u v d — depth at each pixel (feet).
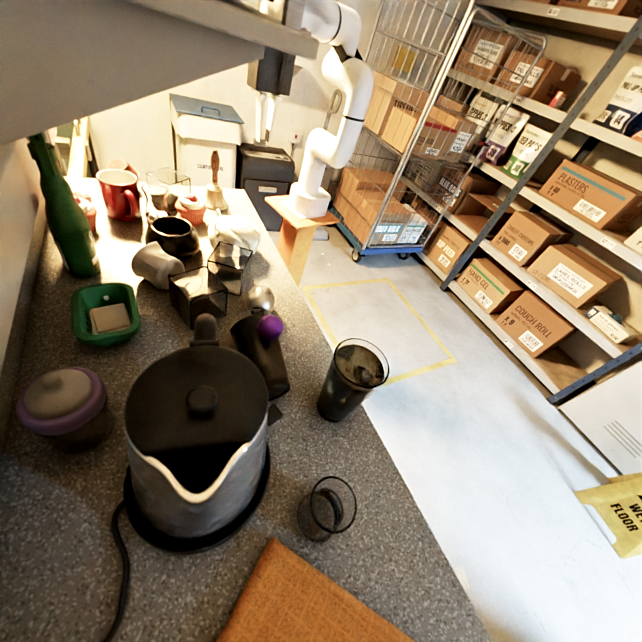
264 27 1.003
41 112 1.017
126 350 1.633
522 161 6.728
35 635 0.913
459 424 5.611
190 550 1.090
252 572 1.128
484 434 5.614
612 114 5.332
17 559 1.008
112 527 1.112
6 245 1.206
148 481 0.806
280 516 1.304
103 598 1.002
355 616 1.110
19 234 1.343
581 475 5.591
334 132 8.031
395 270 8.891
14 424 1.263
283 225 3.940
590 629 3.904
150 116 6.129
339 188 8.802
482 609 3.724
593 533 4.851
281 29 1.026
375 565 1.278
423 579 1.292
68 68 0.970
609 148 6.491
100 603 0.993
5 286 1.147
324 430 1.636
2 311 1.097
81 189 2.304
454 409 5.829
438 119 6.957
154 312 1.858
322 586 1.142
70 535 1.082
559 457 5.740
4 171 1.295
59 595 0.980
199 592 1.075
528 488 5.085
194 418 0.789
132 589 1.034
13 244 1.269
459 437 5.408
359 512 1.403
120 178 2.347
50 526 1.084
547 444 5.881
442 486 4.680
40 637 0.913
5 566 0.990
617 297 6.704
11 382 1.331
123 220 2.362
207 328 1.063
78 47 0.946
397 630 1.136
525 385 6.929
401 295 8.056
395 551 1.335
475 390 6.354
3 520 1.061
